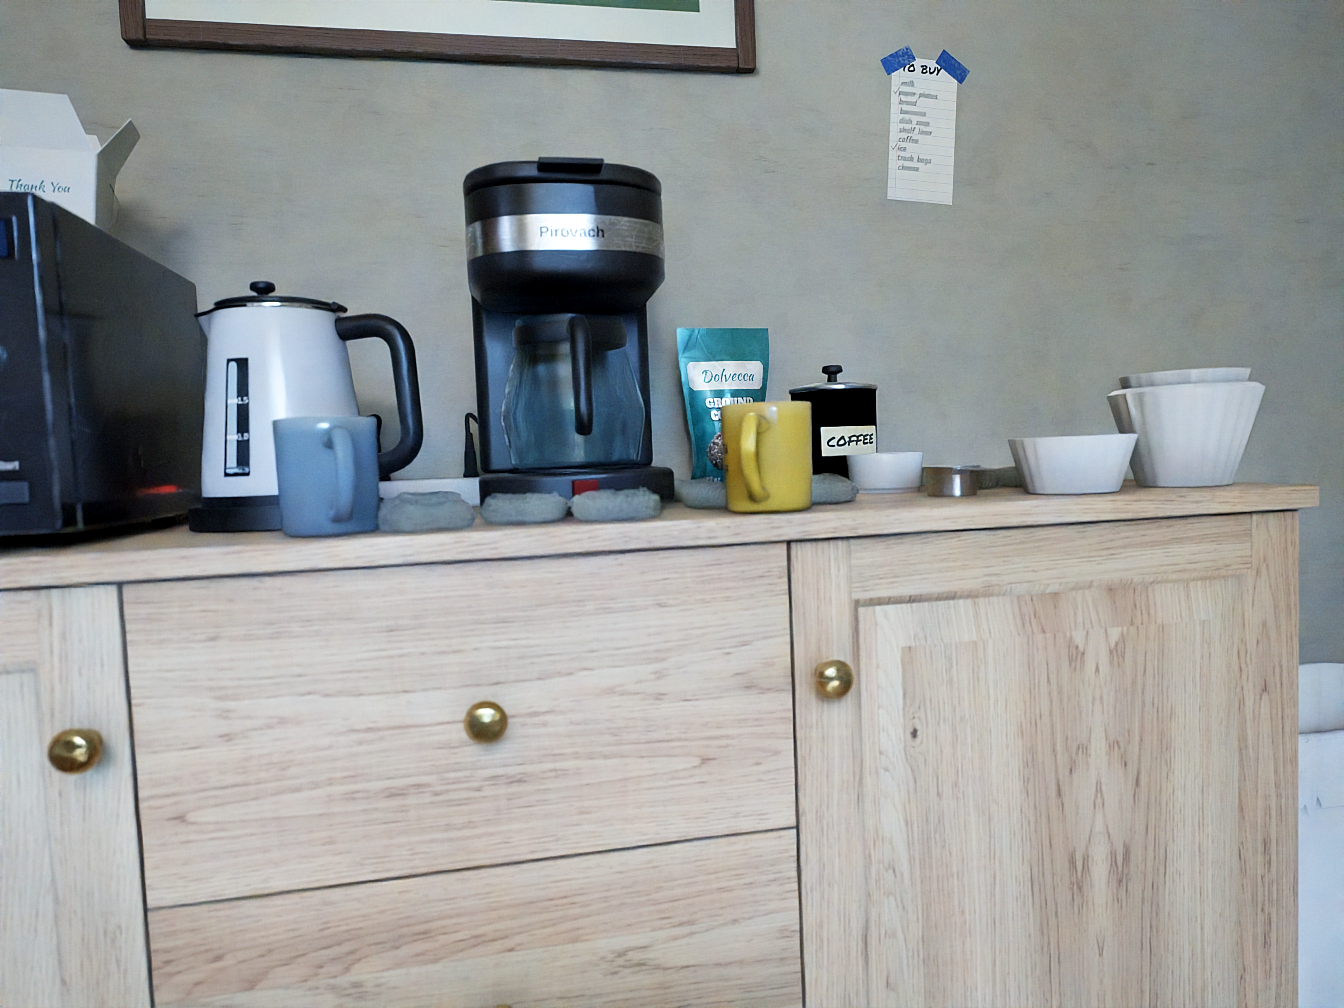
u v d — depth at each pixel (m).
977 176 1.285
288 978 0.701
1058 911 0.837
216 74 1.082
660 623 0.746
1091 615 0.832
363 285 1.127
